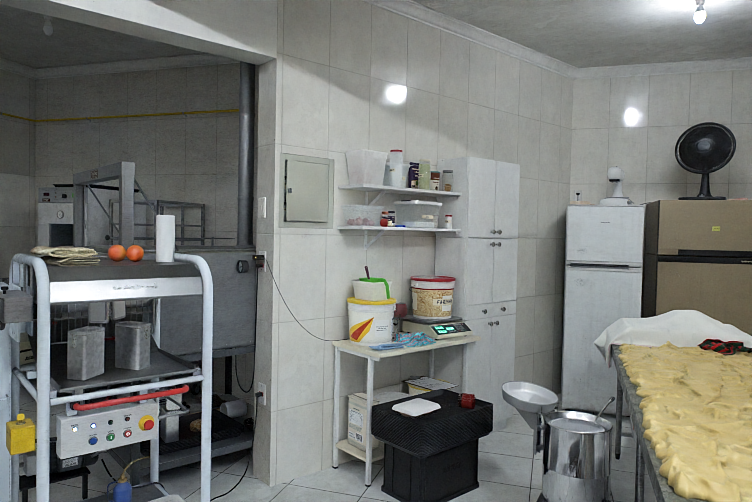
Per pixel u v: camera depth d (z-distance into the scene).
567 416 2.713
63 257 2.122
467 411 3.233
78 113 5.490
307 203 3.325
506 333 4.170
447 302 3.718
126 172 2.865
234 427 3.519
